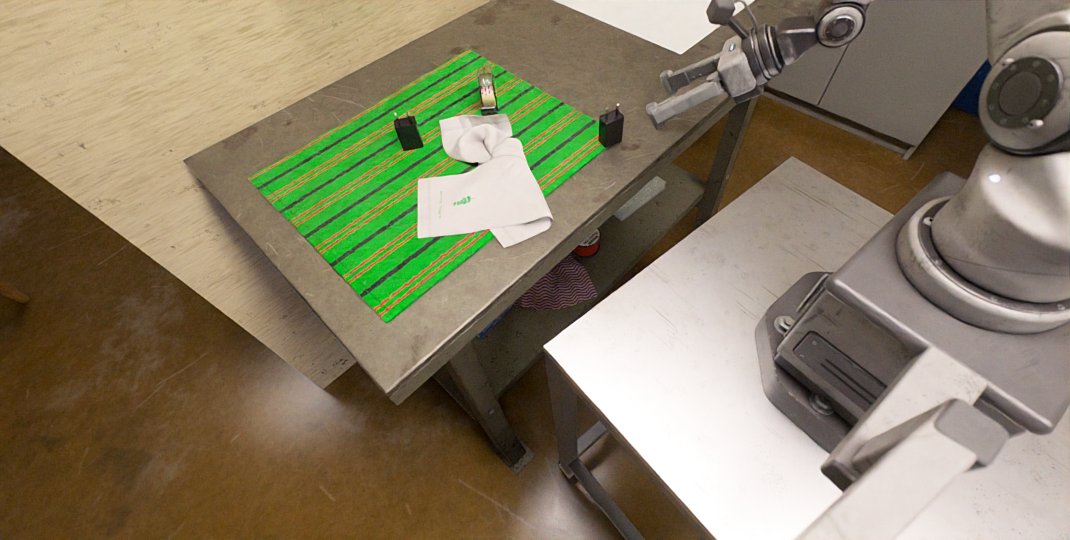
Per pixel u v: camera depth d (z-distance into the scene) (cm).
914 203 43.5
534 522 119.0
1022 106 30.5
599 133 74.3
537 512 120.3
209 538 119.9
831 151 192.9
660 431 53.2
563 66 89.5
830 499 48.6
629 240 140.1
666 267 66.2
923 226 38.5
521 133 77.9
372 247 65.1
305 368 131.1
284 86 85.6
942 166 185.4
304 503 123.6
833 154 191.9
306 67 86.6
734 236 68.9
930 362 34.6
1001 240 32.2
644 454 51.8
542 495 122.5
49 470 131.5
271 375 145.1
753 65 56.5
